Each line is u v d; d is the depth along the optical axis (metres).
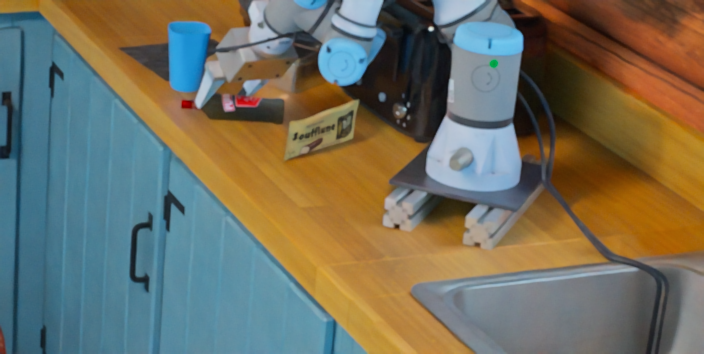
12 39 3.431
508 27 2.501
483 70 2.452
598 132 2.859
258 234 2.493
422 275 2.325
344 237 2.418
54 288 3.530
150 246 2.985
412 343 2.140
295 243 2.385
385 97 2.827
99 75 3.213
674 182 2.681
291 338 2.476
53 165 3.475
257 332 2.587
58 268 3.494
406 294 2.267
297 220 2.458
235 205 2.562
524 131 2.840
